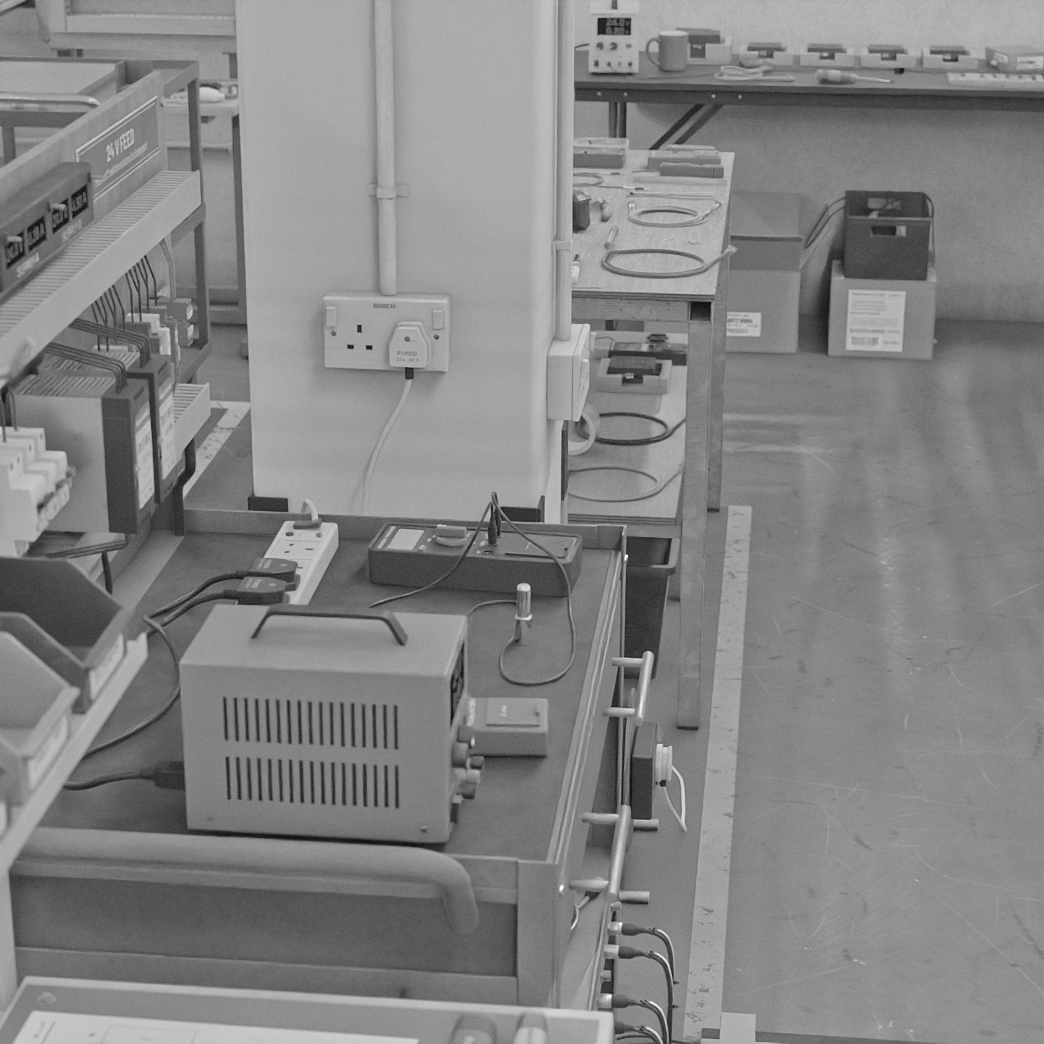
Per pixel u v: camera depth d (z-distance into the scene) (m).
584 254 4.172
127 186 2.429
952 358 6.429
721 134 6.704
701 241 4.267
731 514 5.255
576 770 2.134
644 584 4.317
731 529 5.165
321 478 2.863
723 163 4.923
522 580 2.540
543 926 1.948
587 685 2.329
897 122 6.637
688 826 3.855
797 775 4.032
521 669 2.358
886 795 3.962
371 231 2.750
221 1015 1.800
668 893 3.646
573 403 2.902
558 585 2.535
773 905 3.612
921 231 6.294
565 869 2.048
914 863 3.740
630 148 6.747
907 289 6.351
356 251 2.760
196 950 2.039
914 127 6.637
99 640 1.602
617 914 2.821
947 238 6.735
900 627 4.648
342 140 2.716
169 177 2.526
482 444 2.825
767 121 6.677
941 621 4.677
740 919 3.572
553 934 1.951
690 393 3.984
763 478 5.487
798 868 3.723
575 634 2.433
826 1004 3.348
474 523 2.690
